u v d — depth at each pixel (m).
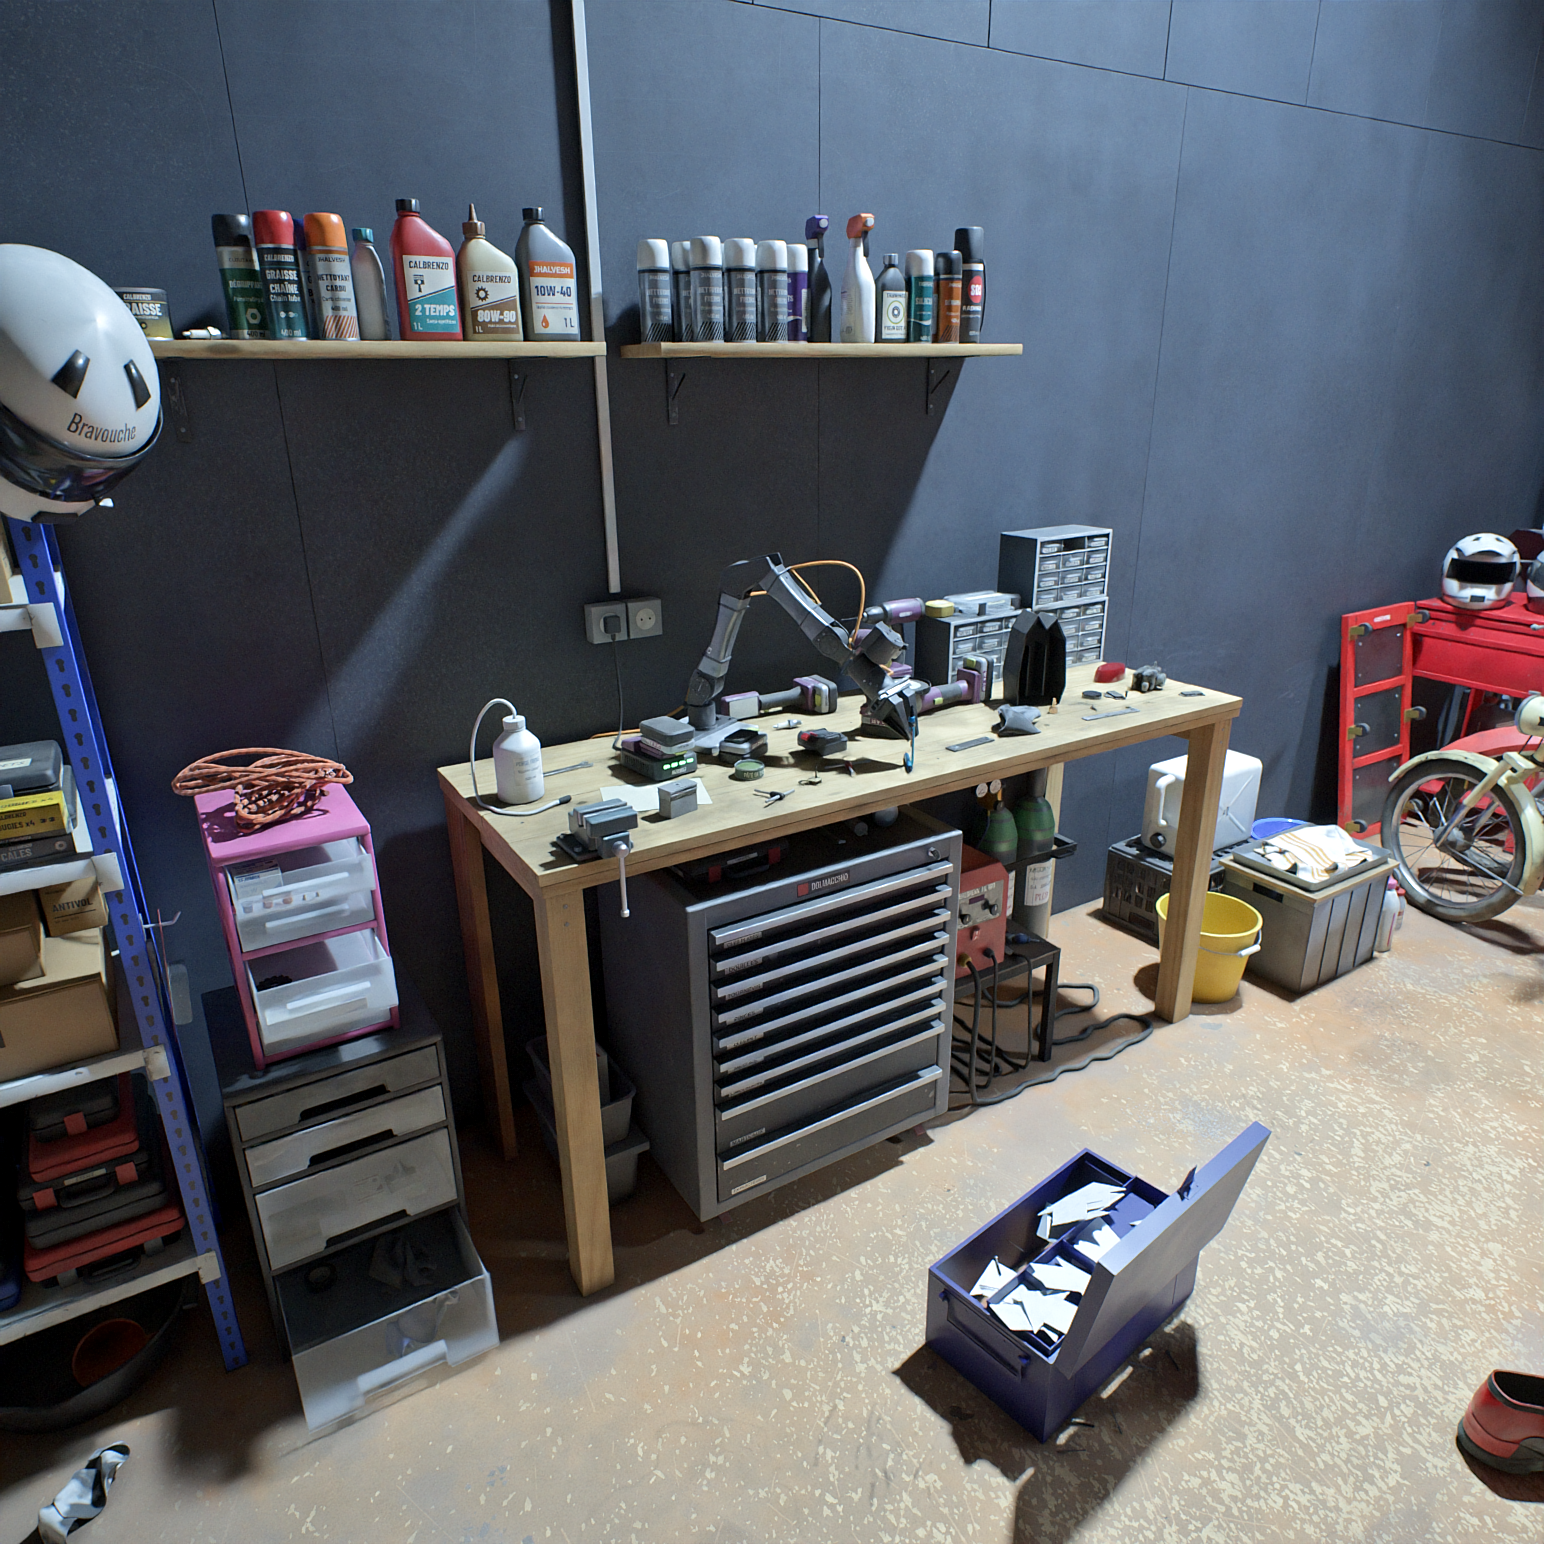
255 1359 2.037
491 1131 2.614
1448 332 3.886
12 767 1.724
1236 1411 1.908
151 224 1.814
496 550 2.285
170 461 1.927
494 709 2.387
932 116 2.531
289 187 1.901
